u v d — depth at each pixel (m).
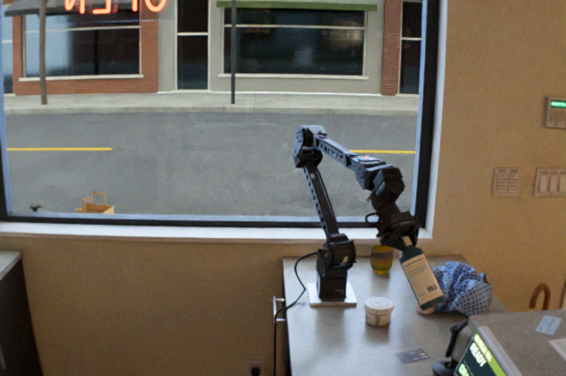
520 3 1.984
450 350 1.355
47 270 2.199
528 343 1.161
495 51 2.029
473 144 2.116
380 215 1.496
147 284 2.222
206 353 2.307
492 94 2.070
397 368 1.440
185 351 2.302
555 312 1.294
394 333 1.621
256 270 2.218
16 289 2.085
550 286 2.281
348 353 1.517
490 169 2.143
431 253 2.222
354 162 1.615
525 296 2.288
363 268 2.082
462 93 2.067
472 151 2.123
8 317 1.990
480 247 2.223
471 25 2.004
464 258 2.172
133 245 2.180
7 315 1.982
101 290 2.225
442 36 2.054
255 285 2.234
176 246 2.185
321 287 1.805
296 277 2.000
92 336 2.278
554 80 2.060
